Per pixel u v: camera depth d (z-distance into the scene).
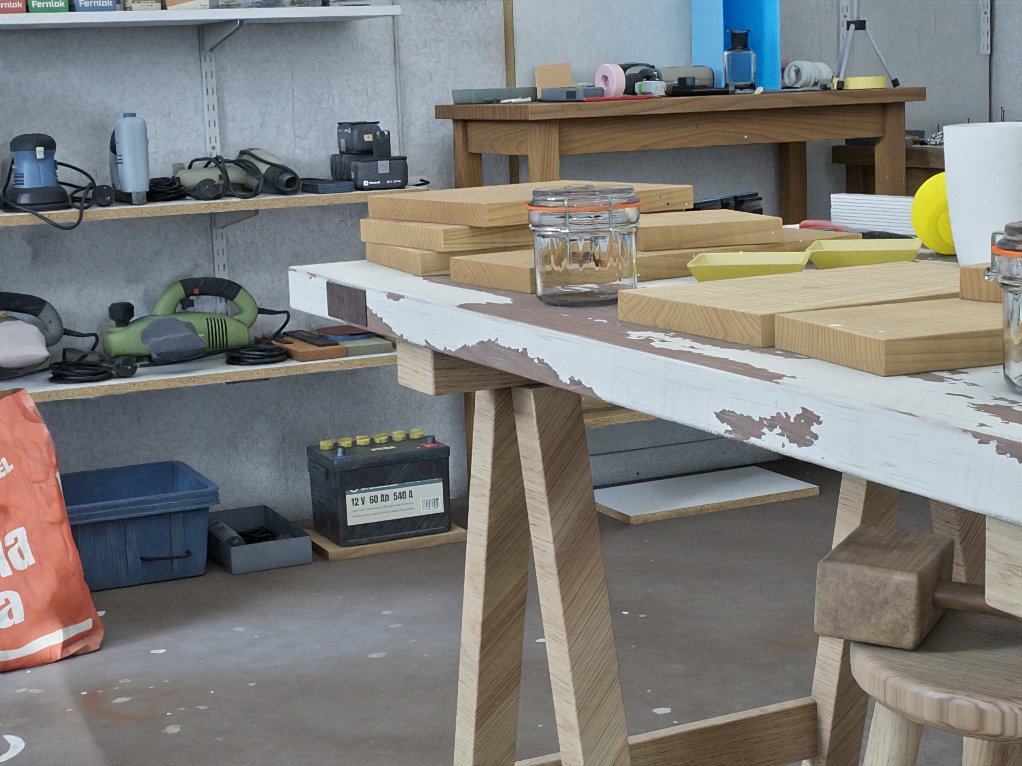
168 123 3.596
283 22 3.643
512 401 1.504
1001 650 1.265
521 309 1.268
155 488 3.619
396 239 1.563
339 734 2.558
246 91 3.653
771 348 1.050
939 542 1.331
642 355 1.061
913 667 1.230
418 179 3.790
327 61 3.714
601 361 1.107
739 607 3.086
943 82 4.288
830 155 4.184
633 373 1.073
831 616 1.281
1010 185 1.360
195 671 2.858
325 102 3.725
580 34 3.878
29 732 2.612
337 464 3.471
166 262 3.633
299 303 1.611
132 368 3.359
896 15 4.207
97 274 3.578
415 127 3.814
